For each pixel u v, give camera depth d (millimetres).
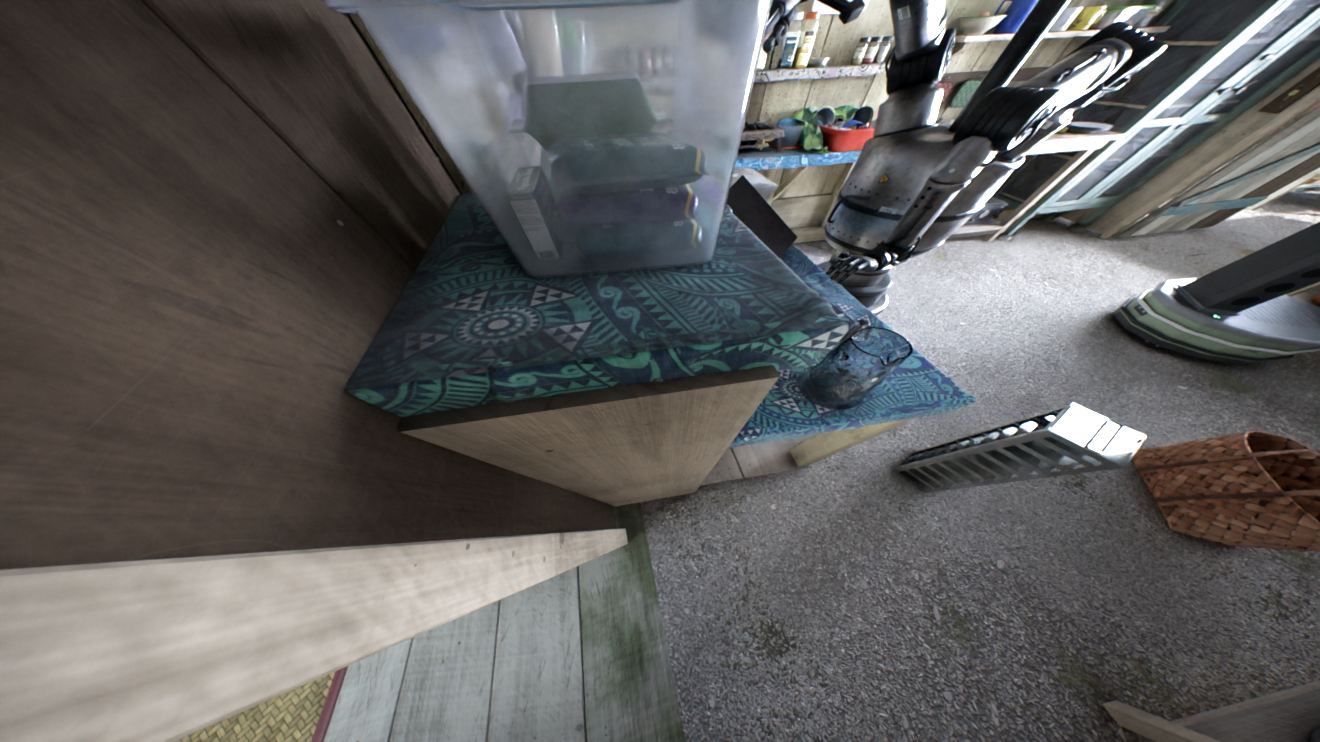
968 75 1745
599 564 1049
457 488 291
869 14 1469
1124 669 844
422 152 377
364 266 244
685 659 883
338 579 149
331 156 239
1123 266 2191
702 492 1203
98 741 82
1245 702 732
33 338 100
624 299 261
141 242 129
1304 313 1450
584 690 856
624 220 251
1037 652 872
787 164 1711
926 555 1039
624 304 256
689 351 225
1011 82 1830
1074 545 1045
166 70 151
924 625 918
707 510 1158
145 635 93
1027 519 1104
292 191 200
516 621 953
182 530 121
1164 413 1379
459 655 904
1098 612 926
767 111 1761
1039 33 622
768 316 239
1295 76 1703
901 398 569
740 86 1637
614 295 265
